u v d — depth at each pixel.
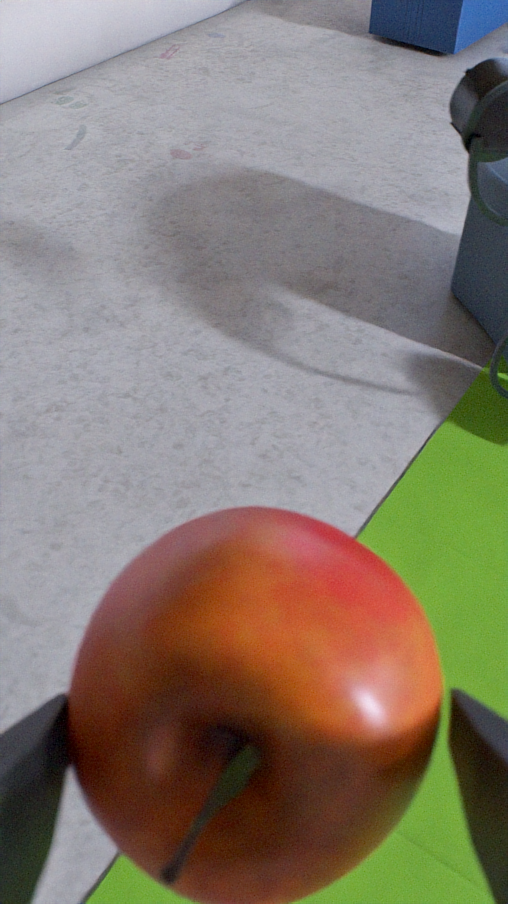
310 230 0.457
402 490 0.316
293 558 0.108
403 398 0.355
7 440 0.339
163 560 0.112
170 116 0.567
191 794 0.107
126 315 0.401
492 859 0.101
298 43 0.668
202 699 0.102
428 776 0.237
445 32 0.627
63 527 0.305
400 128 0.551
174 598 0.104
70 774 0.239
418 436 0.338
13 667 0.264
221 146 0.533
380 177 0.501
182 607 0.103
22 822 0.099
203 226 0.461
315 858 0.103
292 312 0.401
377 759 0.099
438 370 0.369
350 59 0.642
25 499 0.315
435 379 0.364
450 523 0.304
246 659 0.099
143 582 0.111
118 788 0.106
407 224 0.460
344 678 0.098
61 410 0.352
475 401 0.352
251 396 0.357
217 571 0.105
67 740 0.117
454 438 0.336
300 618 0.100
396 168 0.509
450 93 0.592
